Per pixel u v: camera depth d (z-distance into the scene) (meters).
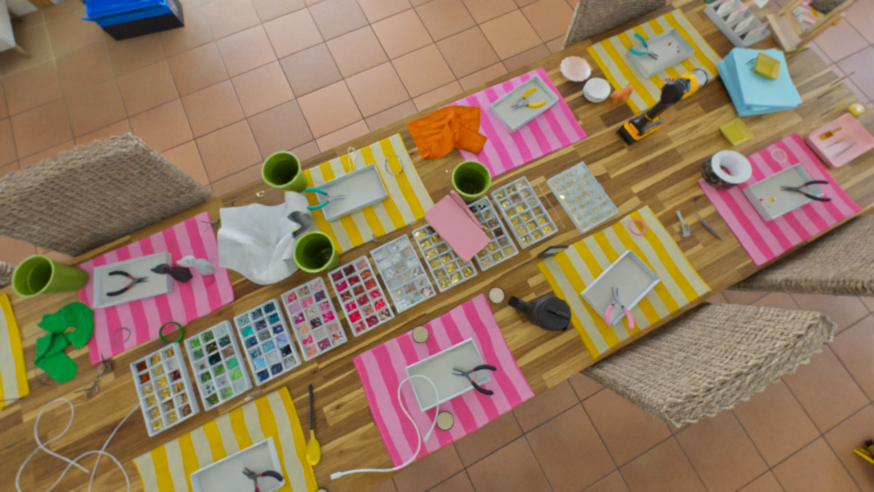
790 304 1.715
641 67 1.162
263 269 0.966
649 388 0.748
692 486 1.507
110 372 0.919
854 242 0.973
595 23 1.210
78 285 0.951
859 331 1.683
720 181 1.028
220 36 2.128
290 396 0.906
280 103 2.005
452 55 2.099
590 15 1.150
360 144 1.101
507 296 0.977
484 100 1.144
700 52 1.199
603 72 1.175
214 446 0.873
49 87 2.026
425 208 1.042
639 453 1.539
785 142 1.107
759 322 0.806
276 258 0.929
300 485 0.852
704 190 1.062
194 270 0.991
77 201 0.890
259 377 0.914
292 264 0.933
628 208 1.048
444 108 1.132
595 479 1.512
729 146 1.105
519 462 1.528
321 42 2.121
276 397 0.903
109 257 0.999
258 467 0.858
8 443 0.874
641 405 0.747
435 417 0.893
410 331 0.947
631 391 0.777
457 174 0.985
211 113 1.985
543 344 0.943
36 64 2.070
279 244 0.933
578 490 1.501
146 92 2.020
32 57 2.081
